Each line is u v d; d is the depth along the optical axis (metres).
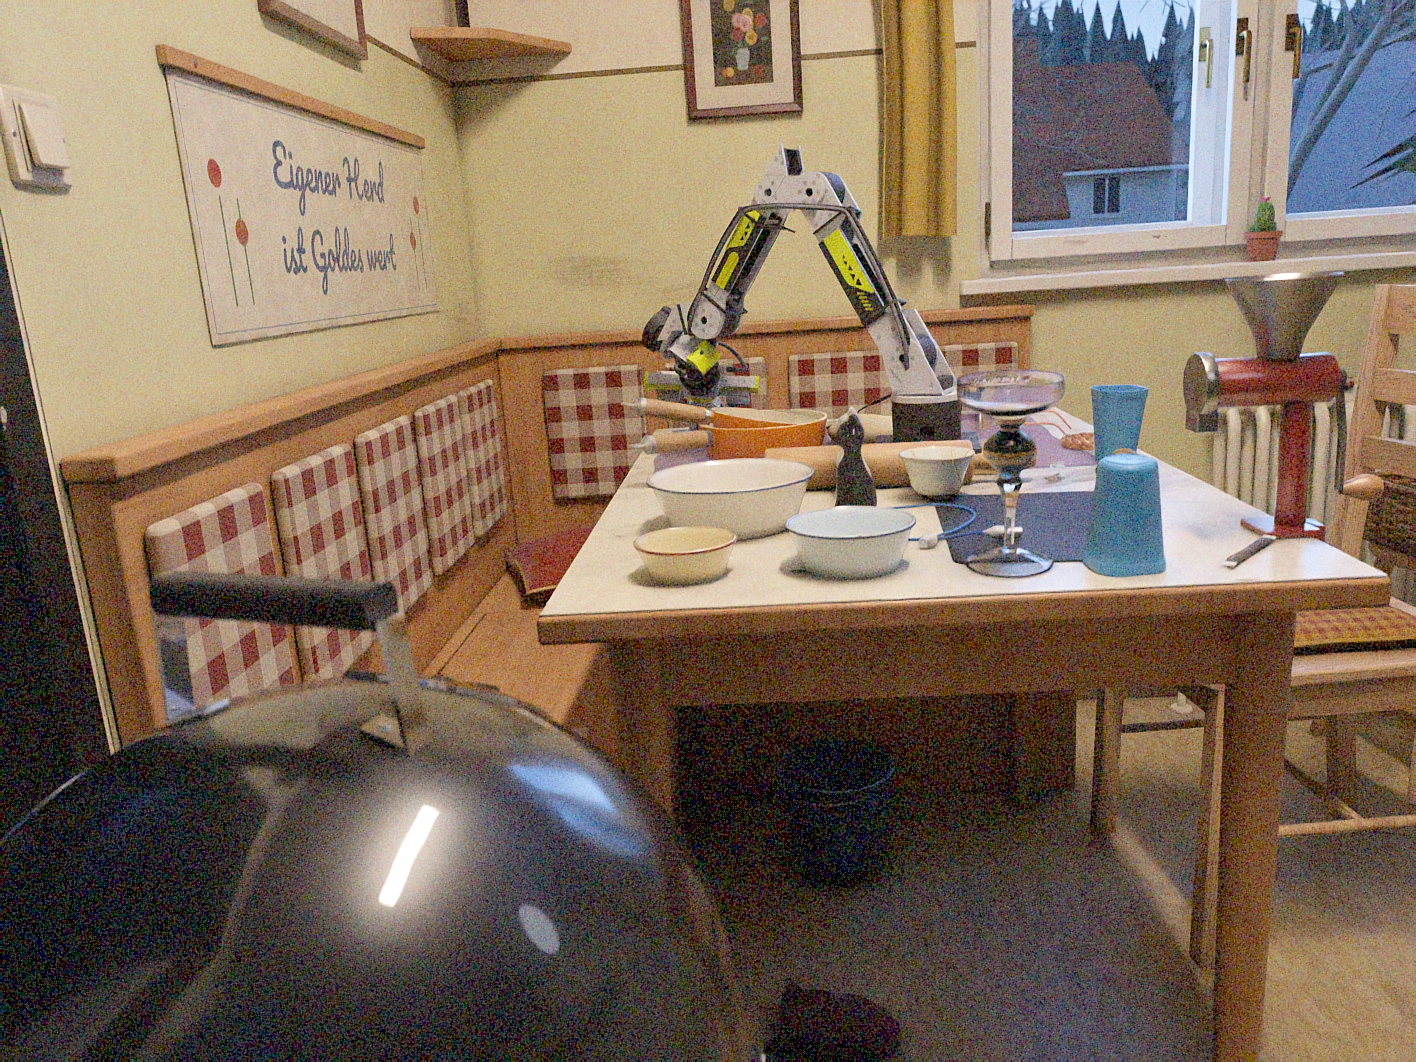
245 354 1.328
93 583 0.997
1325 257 2.278
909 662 1.027
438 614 1.892
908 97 2.164
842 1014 1.472
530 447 2.436
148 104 1.143
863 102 2.267
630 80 2.279
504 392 2.409
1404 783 2.081
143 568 1.020
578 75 2.280
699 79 2.260
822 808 1.817
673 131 2.299
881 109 2.268
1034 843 1.959
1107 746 1.932
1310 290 0.978
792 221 2.331
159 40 1.171
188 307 1.202
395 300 1.866
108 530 0.984
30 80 0.958
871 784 1.966
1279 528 1.056
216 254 1.262
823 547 1.000
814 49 2.248
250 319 1.337
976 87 2.249
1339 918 1.691
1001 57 2.276
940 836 2.003
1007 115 2.303
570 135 2.311
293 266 1.467
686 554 1.007
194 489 1.116
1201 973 1.587
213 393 1.246
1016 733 2.046
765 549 1.136
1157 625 1.007
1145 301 2.335
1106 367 2.372
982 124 2.337
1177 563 0.993
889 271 2.346
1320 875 1.806
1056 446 1.587
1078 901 1.779
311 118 1.552
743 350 2.361
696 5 2.224
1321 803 2.029
